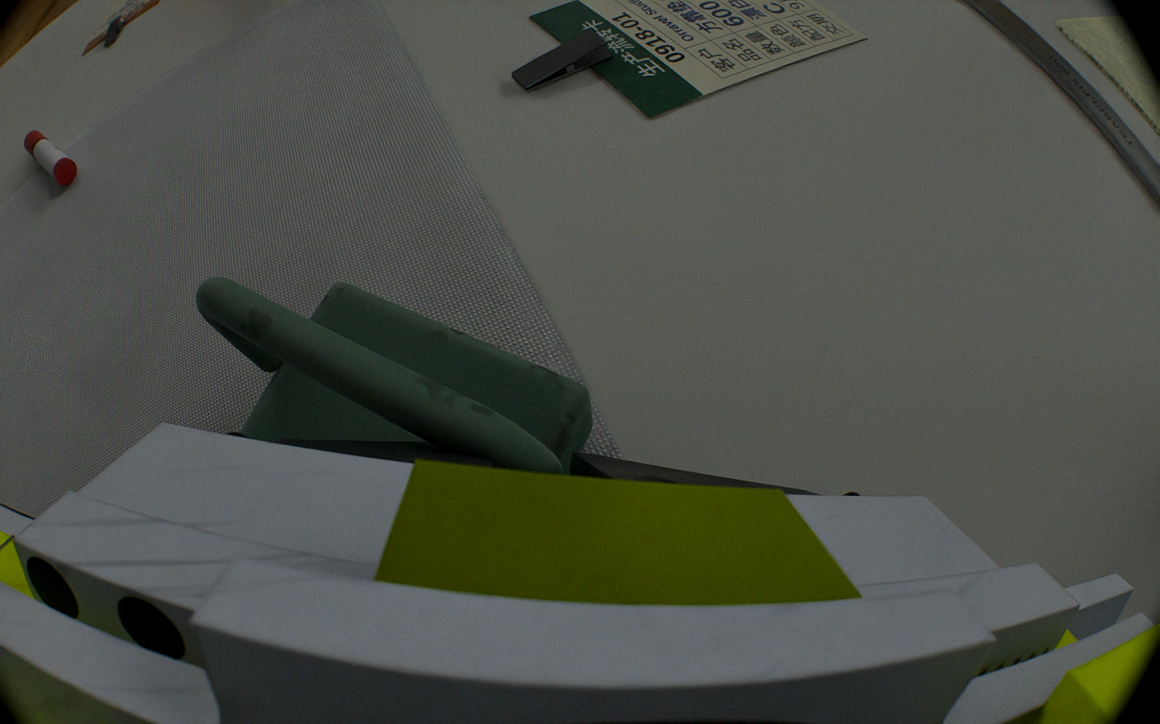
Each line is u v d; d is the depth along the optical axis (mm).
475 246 199
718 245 193
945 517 64
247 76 268
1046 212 191
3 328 216
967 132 212
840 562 54
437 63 250
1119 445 146
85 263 224
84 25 409
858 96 223
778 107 221
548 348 180
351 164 223
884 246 189
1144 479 138
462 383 144
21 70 414
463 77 243
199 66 285
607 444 166
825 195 200
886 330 175
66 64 364
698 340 179
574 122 223
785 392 170
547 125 224
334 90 248
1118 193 195
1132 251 180
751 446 164
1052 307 173
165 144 253
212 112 258
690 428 168
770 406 168
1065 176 200
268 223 215
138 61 316
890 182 201
